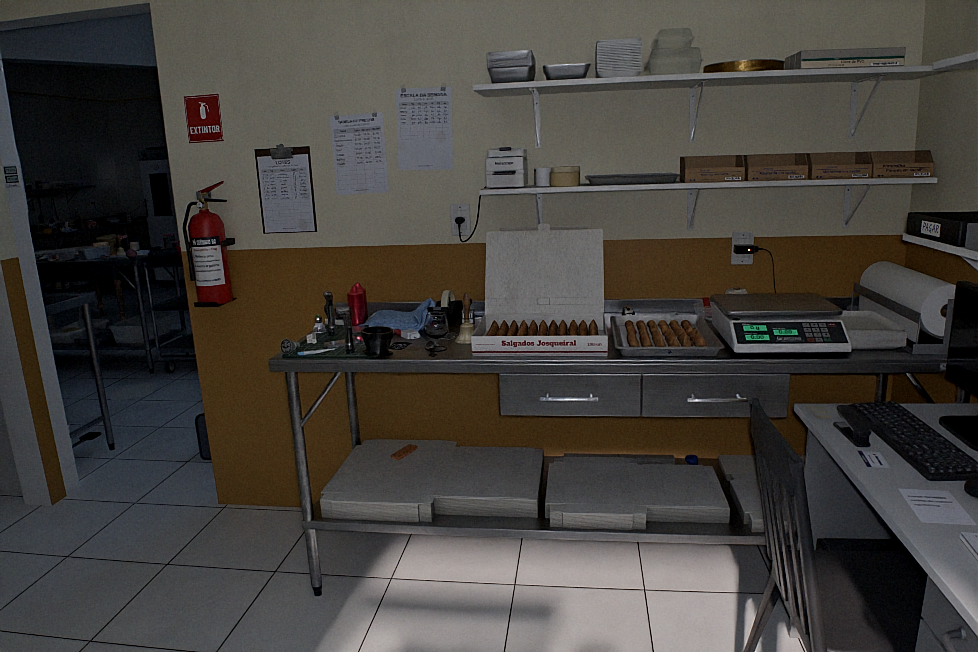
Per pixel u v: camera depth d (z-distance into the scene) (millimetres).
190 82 2600
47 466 3044
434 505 2285
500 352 2046
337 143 2578
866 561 1679
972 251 1389
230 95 2591
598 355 2009
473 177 2539
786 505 1401
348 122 2553
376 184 2592
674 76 2100
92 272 5019
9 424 2989
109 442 3662
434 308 2416
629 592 2306
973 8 1907
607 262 2545
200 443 3496
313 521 2275
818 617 1360
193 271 2635
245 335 2824
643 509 2151
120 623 2229
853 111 2298
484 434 2781
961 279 2021
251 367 2856
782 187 2395
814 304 2040
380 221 2628
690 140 2397
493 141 2497
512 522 2220
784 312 1977
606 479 2364
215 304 2637
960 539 1190
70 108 8583
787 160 2277
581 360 1979
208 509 2995
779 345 1909
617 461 2499
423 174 2562
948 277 2097
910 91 2260
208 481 3270
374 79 2502
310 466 2930
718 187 2199
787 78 2136
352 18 2460
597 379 1992
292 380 2160
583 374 1994
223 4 2511
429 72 2469
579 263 2325
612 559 2503
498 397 2734
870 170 2132
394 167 2571
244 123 2610
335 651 2076
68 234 7760
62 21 2736
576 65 2146
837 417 1776
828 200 2383
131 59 5955
